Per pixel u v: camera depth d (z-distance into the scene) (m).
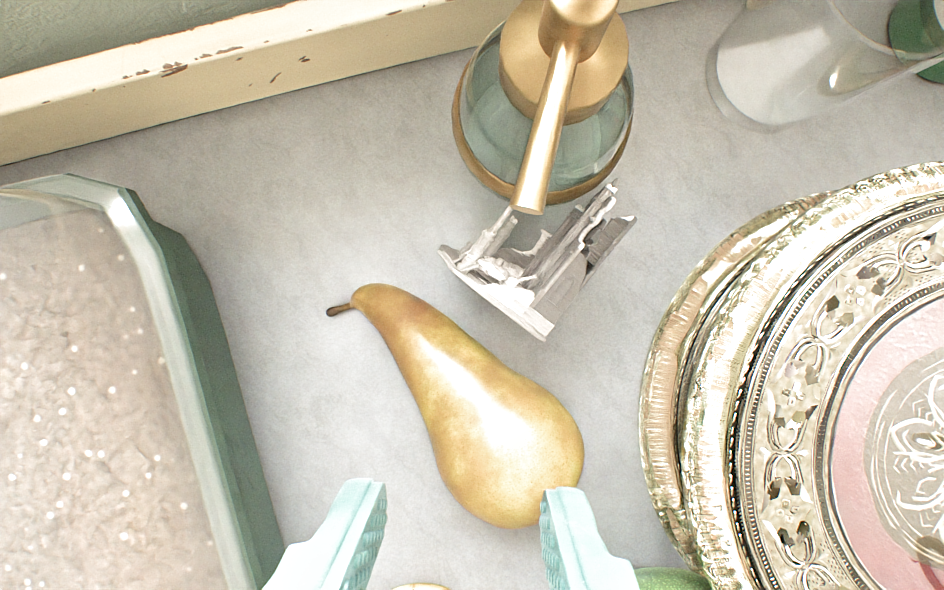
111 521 0.220
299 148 0.267
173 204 0.267
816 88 0.266
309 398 0.265
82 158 0.268
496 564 0.263
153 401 0.221
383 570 0.264
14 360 0.221
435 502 0.264
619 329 0.265
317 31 0.219
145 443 0.220
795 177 0.266
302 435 0.265
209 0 0.227
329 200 0.267
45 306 0.222
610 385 0.265
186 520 0.220
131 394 0.221
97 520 0.220
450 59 0.268
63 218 0.223
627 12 0.268
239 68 0.232
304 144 0.267
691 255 0.265
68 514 0.220
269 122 0.268
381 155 0.267
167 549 0.220
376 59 0.254
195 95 0.245
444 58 0.268
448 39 0.252
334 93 0.268
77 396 0.221
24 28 0.214
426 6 0.220
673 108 0.267
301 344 0.266
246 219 0.267
